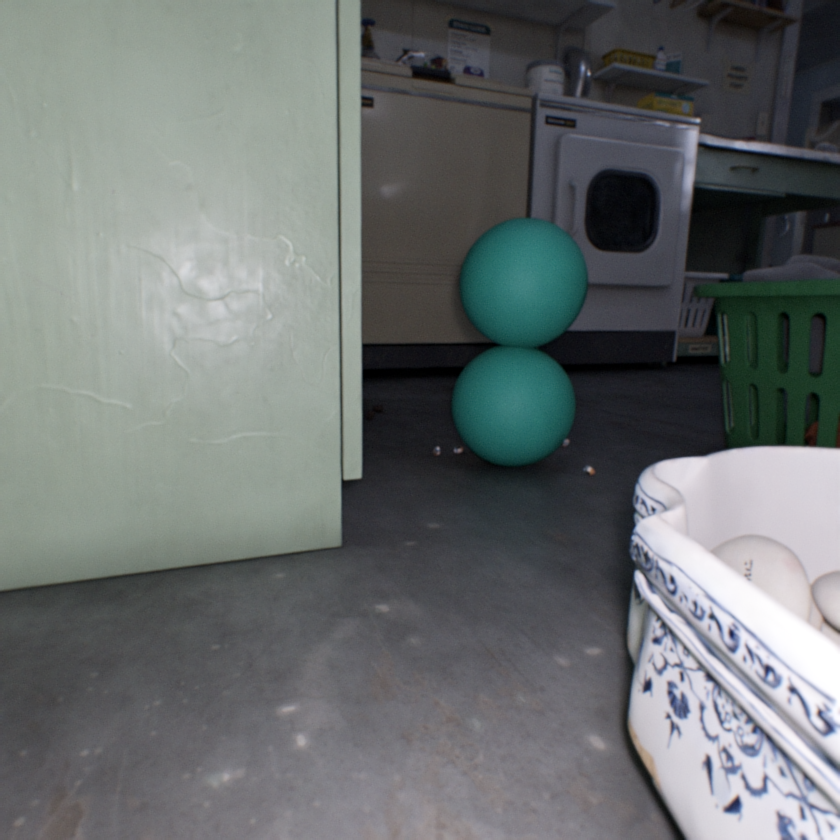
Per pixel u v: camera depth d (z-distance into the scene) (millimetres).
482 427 804
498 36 2577
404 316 1872
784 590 258
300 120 484
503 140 1879
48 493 470
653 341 2260
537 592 484
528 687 363
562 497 729
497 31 2572
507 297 763
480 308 793
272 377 515
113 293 459
